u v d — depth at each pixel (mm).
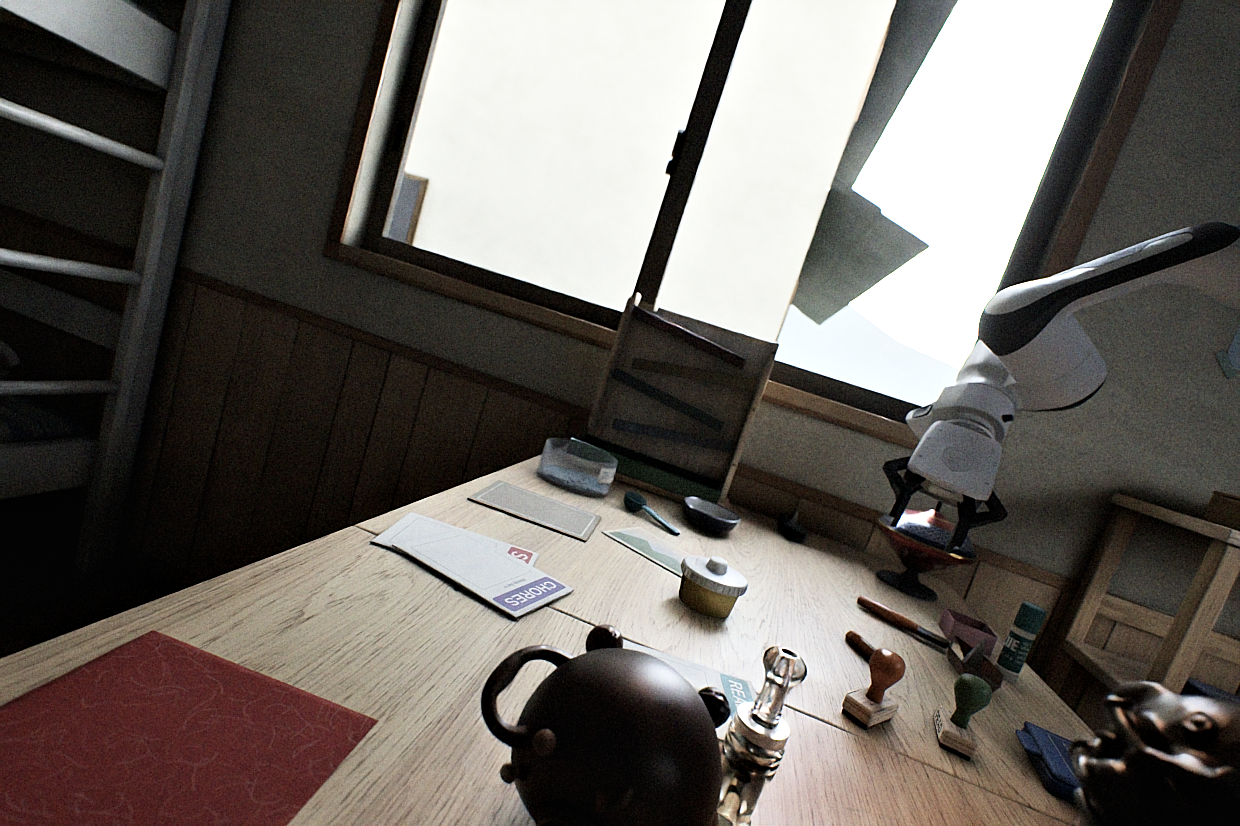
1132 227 1127
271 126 1490
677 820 274
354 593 501
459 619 513
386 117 1470
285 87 1474
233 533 1597
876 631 810
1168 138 1105
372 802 314
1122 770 210
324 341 1498
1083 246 1146
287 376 1528
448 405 1441
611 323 1416
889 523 1060
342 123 1449
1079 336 772
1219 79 1083
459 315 1422
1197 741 207
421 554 596
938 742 567
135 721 316
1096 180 1126
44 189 1650
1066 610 1194
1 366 1454
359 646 435
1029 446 1190
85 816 262
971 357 902
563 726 286
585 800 276
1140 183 1119
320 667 401
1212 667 1149
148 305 1497
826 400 1254
